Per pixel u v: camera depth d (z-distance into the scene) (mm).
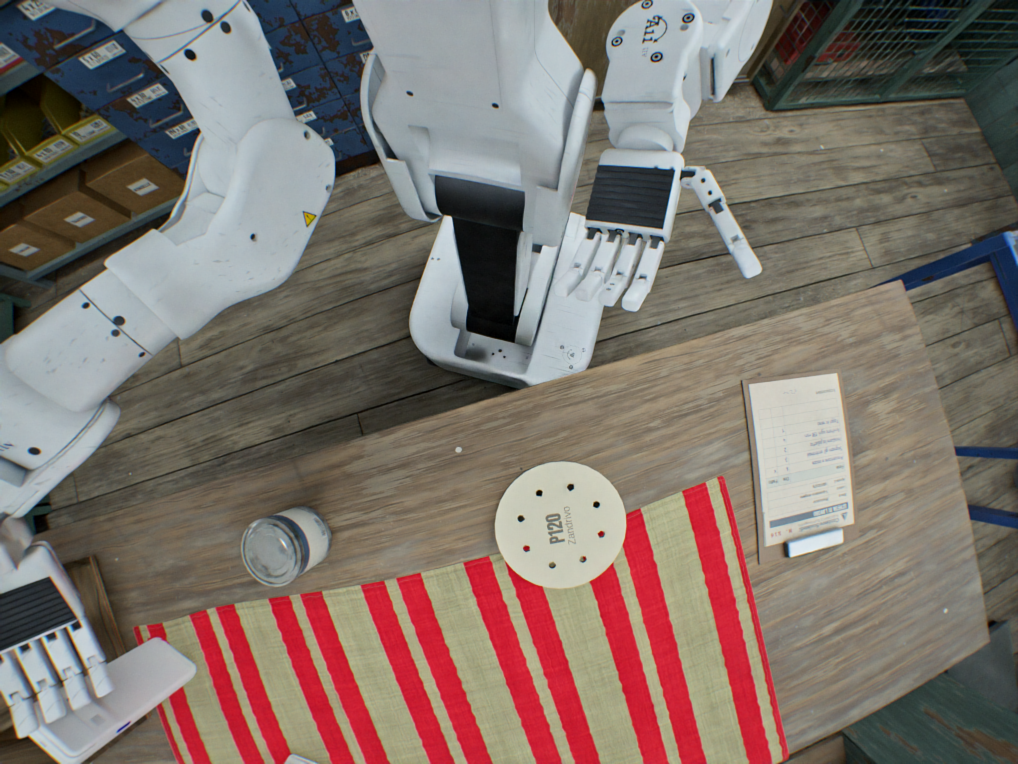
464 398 1351
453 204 441
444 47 204
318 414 1341
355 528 415
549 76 262
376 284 1384
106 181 1077
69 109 867
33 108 867
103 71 668
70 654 237
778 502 417
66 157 910
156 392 1340
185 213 272
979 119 1495
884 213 1445
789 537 413
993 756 809
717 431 428
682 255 1406
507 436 426
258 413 1338
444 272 1000
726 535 416
